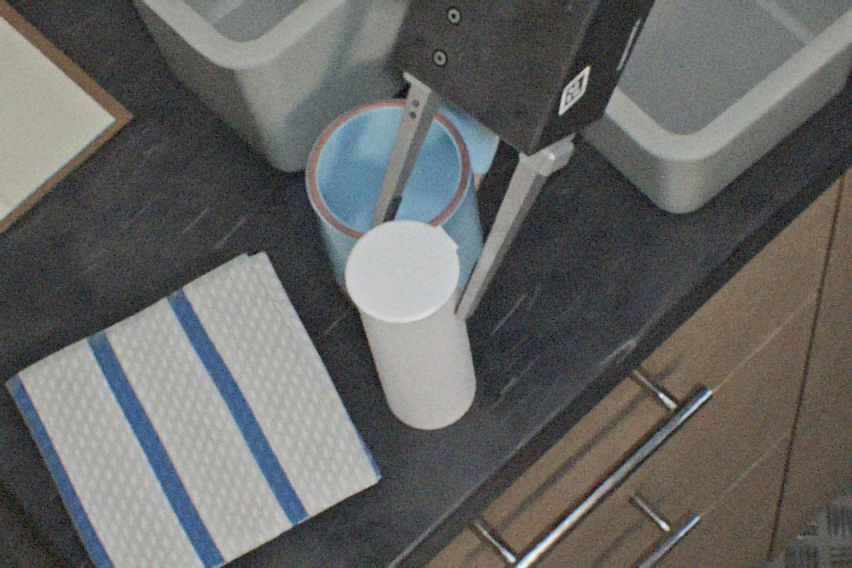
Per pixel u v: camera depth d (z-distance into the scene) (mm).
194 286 1027
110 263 1056
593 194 1045
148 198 1072
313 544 972
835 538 1916
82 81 1108
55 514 993
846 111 1053
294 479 972
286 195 1064
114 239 1063
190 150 1084
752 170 1042
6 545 1969
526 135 804
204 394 1000
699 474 1373
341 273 984
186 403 999
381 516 975
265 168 1073
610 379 1013
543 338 1010
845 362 1474
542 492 1124
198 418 996
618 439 1165
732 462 1422
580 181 1050
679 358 1145
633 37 823
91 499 982
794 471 1606
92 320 1041
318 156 952
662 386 1084
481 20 797
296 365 1000
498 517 1094
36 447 1011
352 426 987
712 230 1029
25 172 1083
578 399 997
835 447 1664
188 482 982
